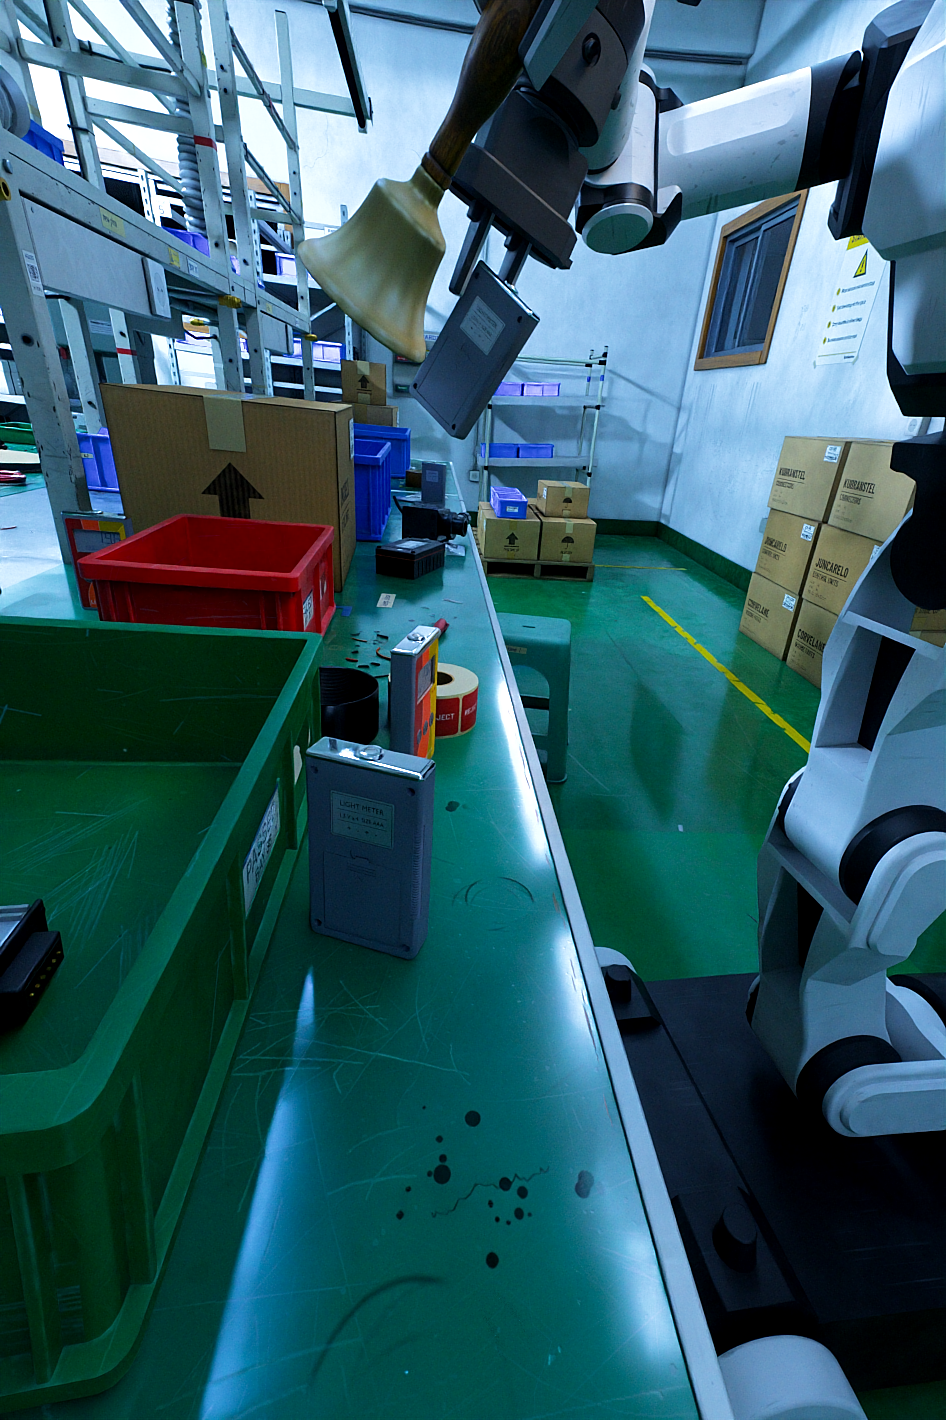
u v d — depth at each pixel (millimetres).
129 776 551
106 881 440
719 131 778
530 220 601
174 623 726
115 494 1736
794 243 4503
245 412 995
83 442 1705
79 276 1118
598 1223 290
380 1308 263
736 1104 1059
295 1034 356
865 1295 875
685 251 5820
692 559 5763
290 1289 266
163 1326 258
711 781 2300
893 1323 873
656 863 1861
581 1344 258
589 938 429
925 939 1692
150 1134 257
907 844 787
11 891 430
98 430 2005
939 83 611
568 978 399
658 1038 1119
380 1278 270
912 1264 910
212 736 564
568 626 2220
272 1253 275
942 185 617
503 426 6200
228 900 331
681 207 819
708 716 2794
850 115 776
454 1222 286
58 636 523
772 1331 834
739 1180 942
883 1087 933
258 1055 345
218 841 295
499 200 587
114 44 2233
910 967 1603
